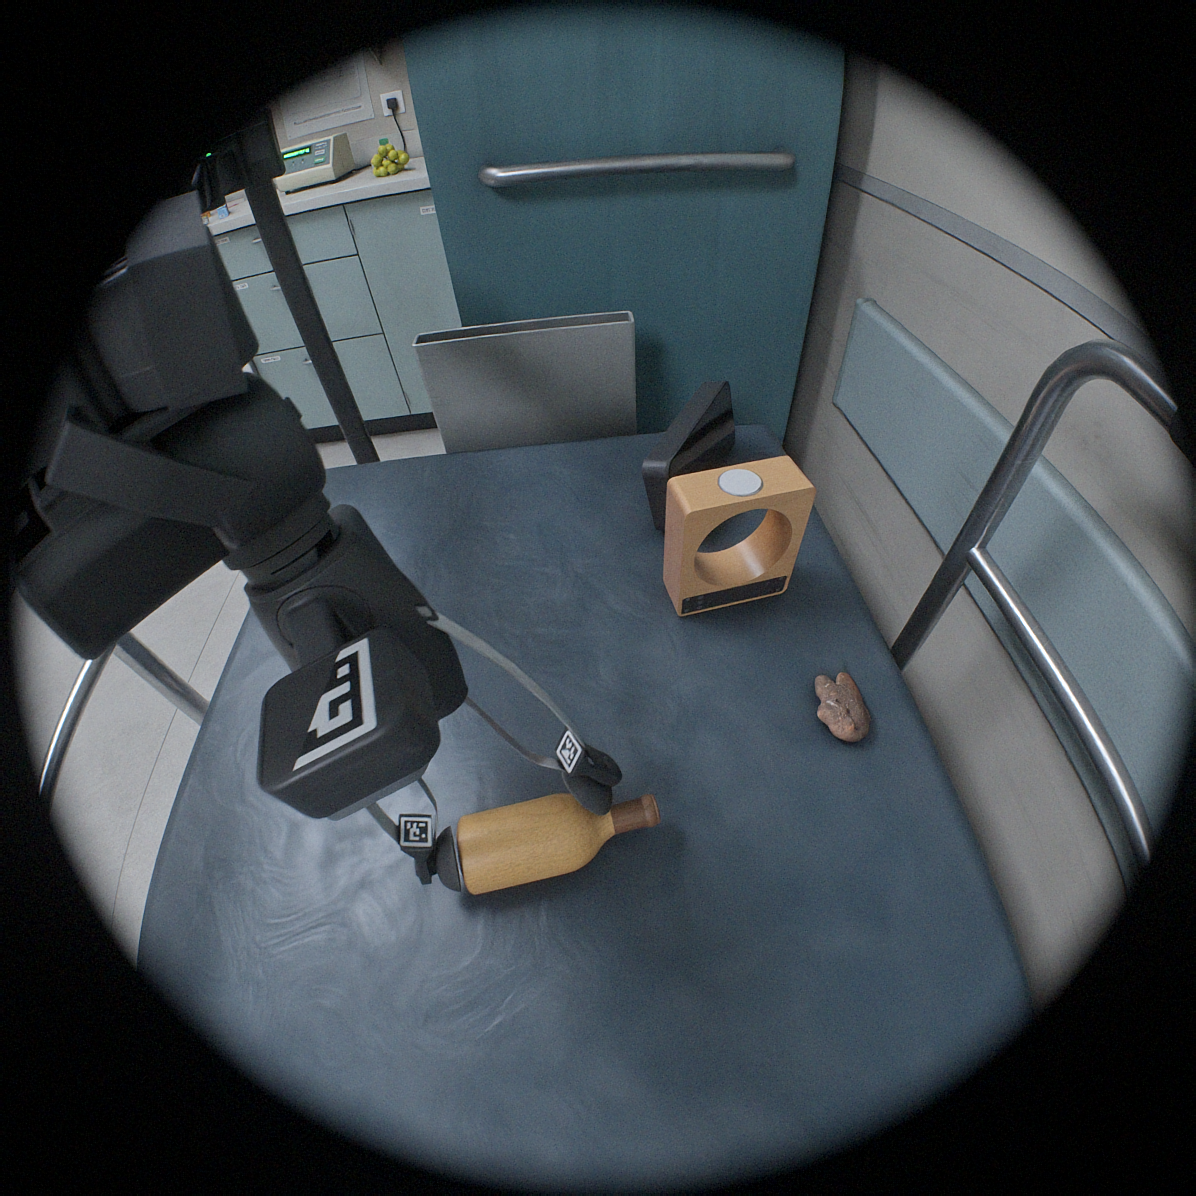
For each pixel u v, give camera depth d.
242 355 0.131
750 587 0.471
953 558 0.427
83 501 0.114
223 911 0.327
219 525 0.143
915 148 0.507
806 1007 0.282
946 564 0.437
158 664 0.450
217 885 0.338
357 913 0.328
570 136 0.568
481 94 0.523
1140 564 0.335
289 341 1.730
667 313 0.746
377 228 1.501
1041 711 0.457
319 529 0.189
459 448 0.714
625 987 0.296
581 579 0.516
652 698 0.425
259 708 0.436
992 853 0.531
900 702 0.409
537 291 0.708
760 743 0.395
